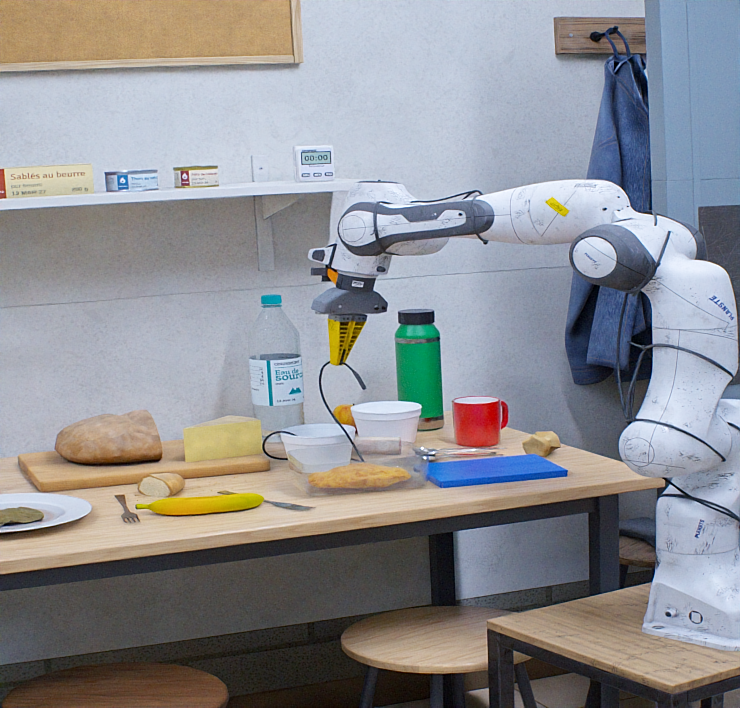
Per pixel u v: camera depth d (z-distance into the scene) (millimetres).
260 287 3012
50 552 2195
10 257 2828
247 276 2999
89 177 2705
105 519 2376
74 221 2859
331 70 2985
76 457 2660
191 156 2916
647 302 3129
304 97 2975
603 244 2175
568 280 3252
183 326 2970
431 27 3043
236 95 2926
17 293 2844
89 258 2881
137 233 2906
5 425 2879
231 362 3018
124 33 2817
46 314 2871
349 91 3006
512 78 3125
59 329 2884
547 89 3158
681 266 2191
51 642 2984
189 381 2994
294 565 3142
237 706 3146
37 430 2903
